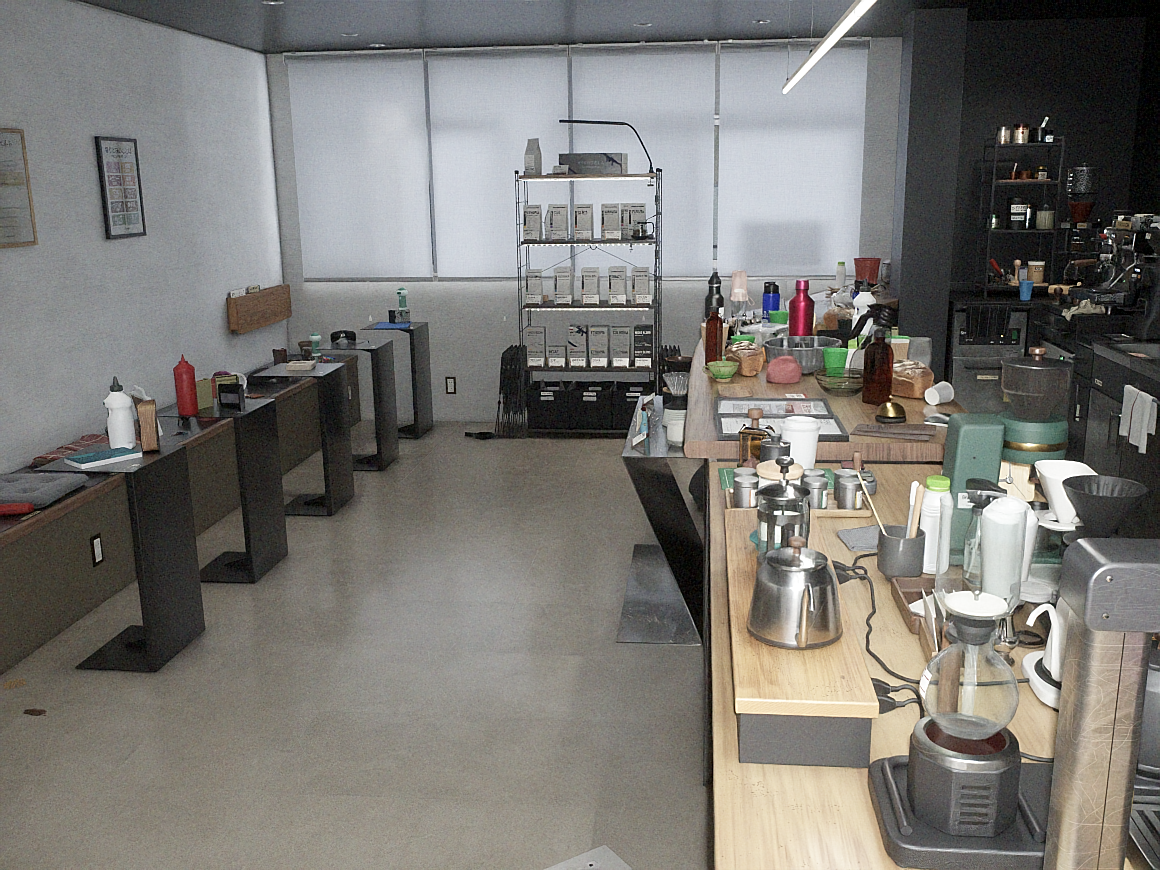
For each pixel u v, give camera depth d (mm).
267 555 4522
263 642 3843
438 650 3759
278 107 6965
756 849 1135
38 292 4559
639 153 6731
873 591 1786
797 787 1249
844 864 1108
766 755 1296
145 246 5432
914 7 5346
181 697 3438
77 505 4031
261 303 6711
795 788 1247
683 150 6699
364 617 4053
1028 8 5420
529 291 6689
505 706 3352
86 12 4885
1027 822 1111
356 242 7051
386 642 3830
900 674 1529
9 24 4344
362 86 6810
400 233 7007
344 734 3194
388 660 3685
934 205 5604
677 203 6779
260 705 3378
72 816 2794
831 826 1173
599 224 6861
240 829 2729
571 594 4251
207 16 5320
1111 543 905
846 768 1288
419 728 3223
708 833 2687
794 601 1388
